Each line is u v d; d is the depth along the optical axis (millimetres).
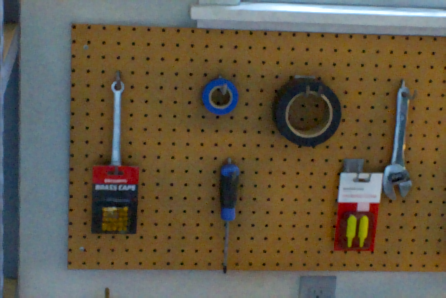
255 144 1992
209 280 2079
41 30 1914
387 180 2014
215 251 2040
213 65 1943
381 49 1970
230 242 2039
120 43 1913
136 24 1930
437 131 2025
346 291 2118
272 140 1993
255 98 1968
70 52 1930
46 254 2027
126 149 1967
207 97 1928
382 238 2072
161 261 2033
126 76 1930
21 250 2020
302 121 1990
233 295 2093
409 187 2023
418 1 2020
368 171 2031
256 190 2016
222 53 1939
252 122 1980
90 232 2002
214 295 2089
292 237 2050
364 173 1962
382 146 2021
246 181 2009
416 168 2041
